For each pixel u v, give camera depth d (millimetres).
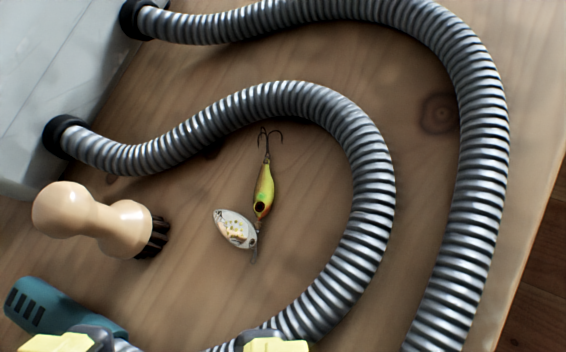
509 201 197
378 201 199
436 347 167
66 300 258
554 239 810
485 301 185
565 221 814
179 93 311
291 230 234
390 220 200
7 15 248
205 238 254
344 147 223
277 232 237
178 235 262
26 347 98
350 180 232
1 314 295
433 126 226
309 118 244
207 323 232
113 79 320
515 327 780
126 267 269
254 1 318
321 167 242
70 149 280
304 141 253
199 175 274
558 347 744
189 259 253
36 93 272
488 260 177
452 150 217
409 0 236
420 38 236
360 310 204
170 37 300
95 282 274
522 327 776
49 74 275
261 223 237
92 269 279
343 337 202
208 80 304
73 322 242
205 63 312
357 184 209
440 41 222
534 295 787
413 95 237
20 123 269
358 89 253
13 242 319
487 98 197
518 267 186
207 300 238
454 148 217
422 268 201
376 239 195
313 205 235
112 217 226
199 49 321
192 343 231
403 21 239
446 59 220
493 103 196
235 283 235
